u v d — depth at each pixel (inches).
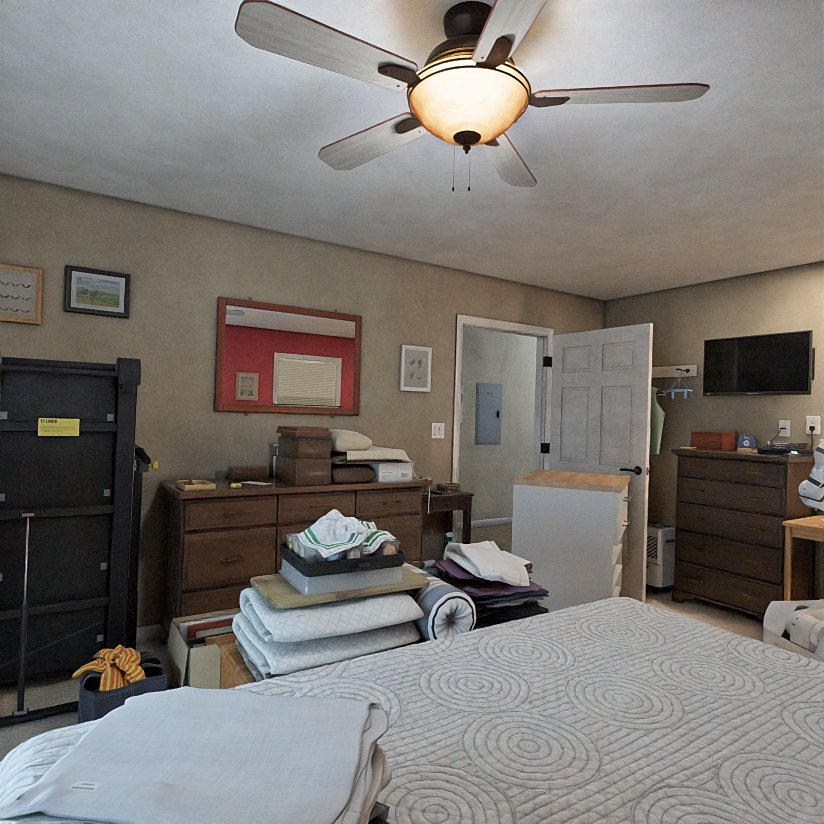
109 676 85.49
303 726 35.62
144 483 123.76
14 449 94.11
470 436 260.64
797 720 49.85
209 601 113.37
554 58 69.08
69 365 97.03
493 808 37.35
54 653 100.85
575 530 134.75
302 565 67.90
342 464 133.98
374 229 135.52
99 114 85.82
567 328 197.34
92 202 117.73
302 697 38.52
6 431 93.23
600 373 172.76
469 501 159.33
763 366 156.16
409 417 161.60
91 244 117.71
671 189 106.83
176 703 37.64
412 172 102.91
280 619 63.26
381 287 156.05
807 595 146.88
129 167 104.59
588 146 91.05
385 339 156.94
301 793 29.37
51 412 96.34
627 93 60.15
